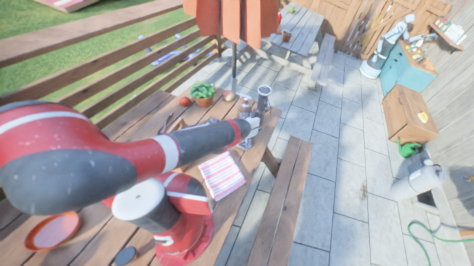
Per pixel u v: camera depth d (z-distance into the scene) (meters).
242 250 1.327
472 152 2.018
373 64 3.673
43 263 0.609
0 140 0.259
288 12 3.036
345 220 1.721
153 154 0.355
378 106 3.284
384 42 3.453
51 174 0.248
